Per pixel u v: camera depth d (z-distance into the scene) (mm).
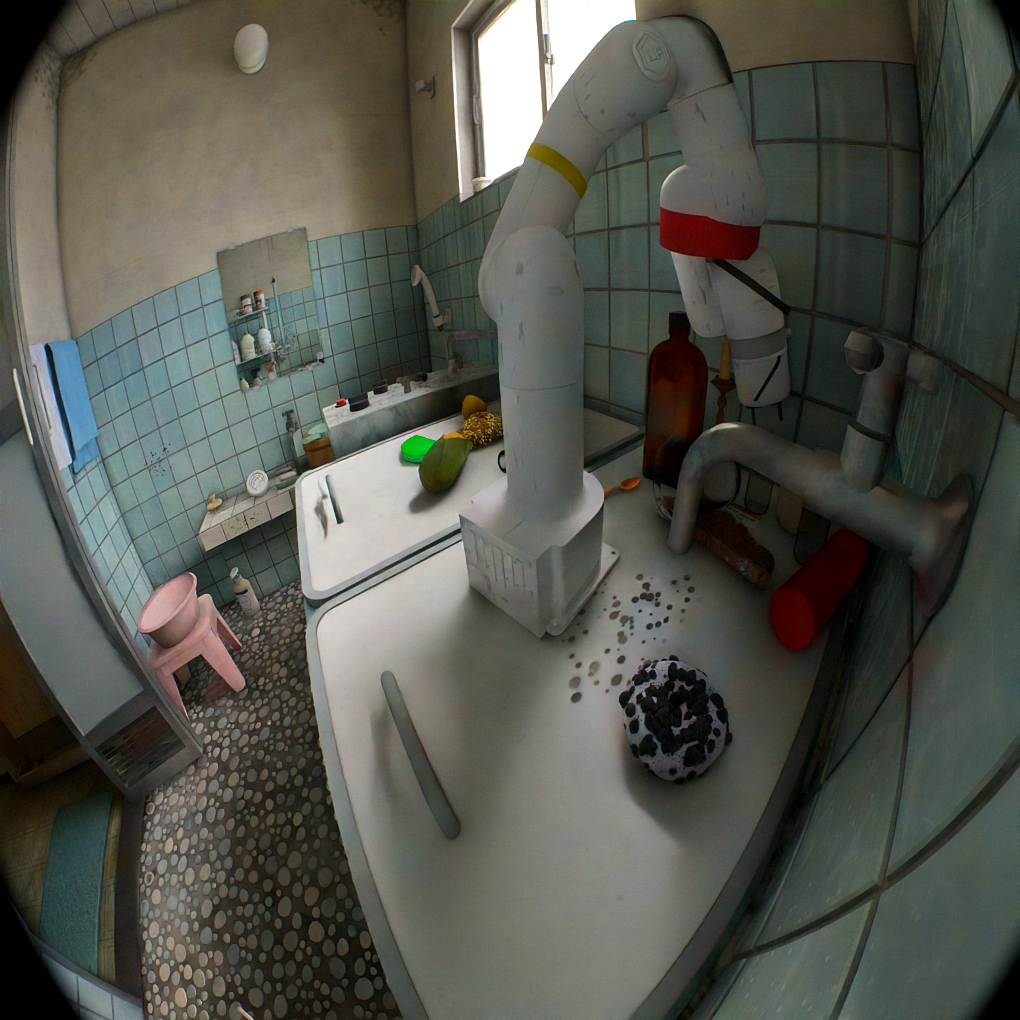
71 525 368
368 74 996
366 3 833
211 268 900
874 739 105
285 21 677
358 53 928
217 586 1225
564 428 292
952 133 71
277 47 714
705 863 152
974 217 65
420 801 199
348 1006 341
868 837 67
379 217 1281
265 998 293
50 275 360
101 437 724
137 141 493
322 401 1376
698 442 202
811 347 402
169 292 806
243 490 1231
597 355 780
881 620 170
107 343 665
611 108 233
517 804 199
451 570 396
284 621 1205
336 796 194
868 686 147
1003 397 53
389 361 1526
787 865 128
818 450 141
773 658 257
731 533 378
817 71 234
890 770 76
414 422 877
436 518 487
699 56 195
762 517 425
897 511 105
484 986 114
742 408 531
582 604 335
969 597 59
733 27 291
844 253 315
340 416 798
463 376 988
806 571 261
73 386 513
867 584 261
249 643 1098
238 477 1202
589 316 764
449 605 352
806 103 270
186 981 227
